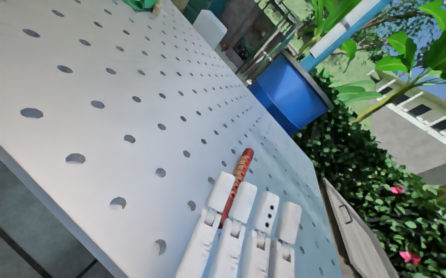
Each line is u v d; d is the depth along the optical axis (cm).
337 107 161.6
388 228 143.7
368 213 166.5
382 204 162.7
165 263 13.3
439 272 101.8
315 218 39.8
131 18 35.4
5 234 55.7
